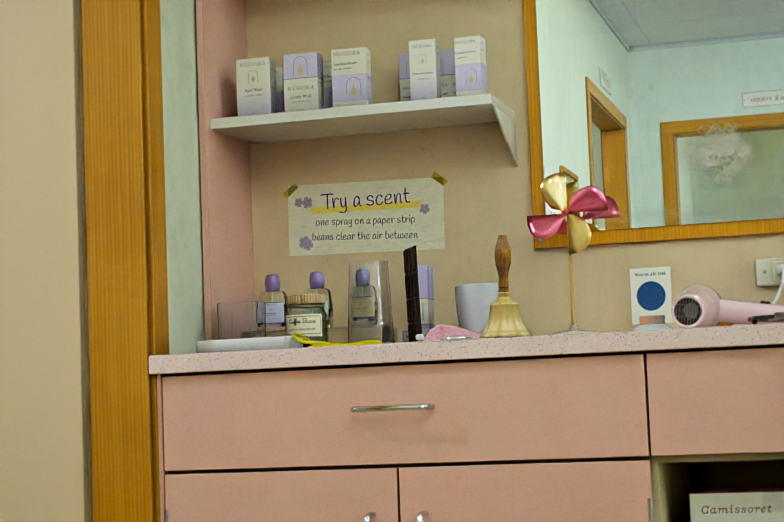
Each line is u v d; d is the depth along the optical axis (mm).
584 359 2497
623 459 2490
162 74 2809
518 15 3010
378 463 2574
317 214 3088
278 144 3120
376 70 3077
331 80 3040
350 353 2583
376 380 2584
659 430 2459
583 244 2857
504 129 2901
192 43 2943
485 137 3011
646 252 2916
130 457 2676
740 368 2433
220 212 2973
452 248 3013
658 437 2459
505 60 3011
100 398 2698
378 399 2581
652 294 2849
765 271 2837
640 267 2917
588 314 2936
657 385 2464
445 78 2988
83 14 2756
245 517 2628
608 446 2478
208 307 2907
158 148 2748
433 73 2891
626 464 2469
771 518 2496
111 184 2720
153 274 2699
